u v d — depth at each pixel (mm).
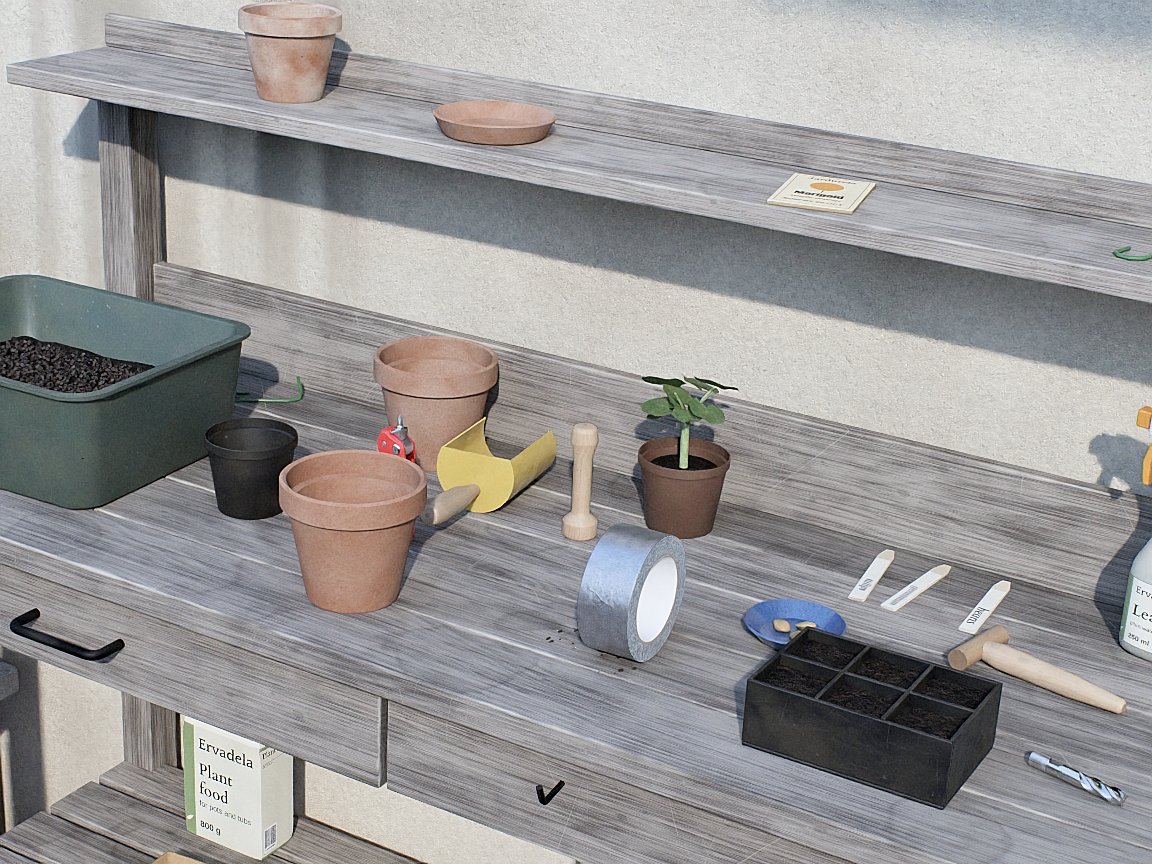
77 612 1870
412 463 1770
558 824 1637
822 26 1858
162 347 2128
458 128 1890
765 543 1928
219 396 2047
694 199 1762
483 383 2023
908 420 1933
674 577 1699
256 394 2251
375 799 2470
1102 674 1701
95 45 2341
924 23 1806
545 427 2110
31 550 1835
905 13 1812
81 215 2436
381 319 2184
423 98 2074
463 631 1718
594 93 1968
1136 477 1829
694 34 1930
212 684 1802
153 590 1766
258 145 2257
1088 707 1643
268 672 1760
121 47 2272
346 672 1670
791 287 1957
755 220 1736
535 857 2359
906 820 1463
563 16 2000
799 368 1979
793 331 1970
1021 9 1756
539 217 2087
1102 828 1466
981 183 1784
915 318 1897
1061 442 1857
